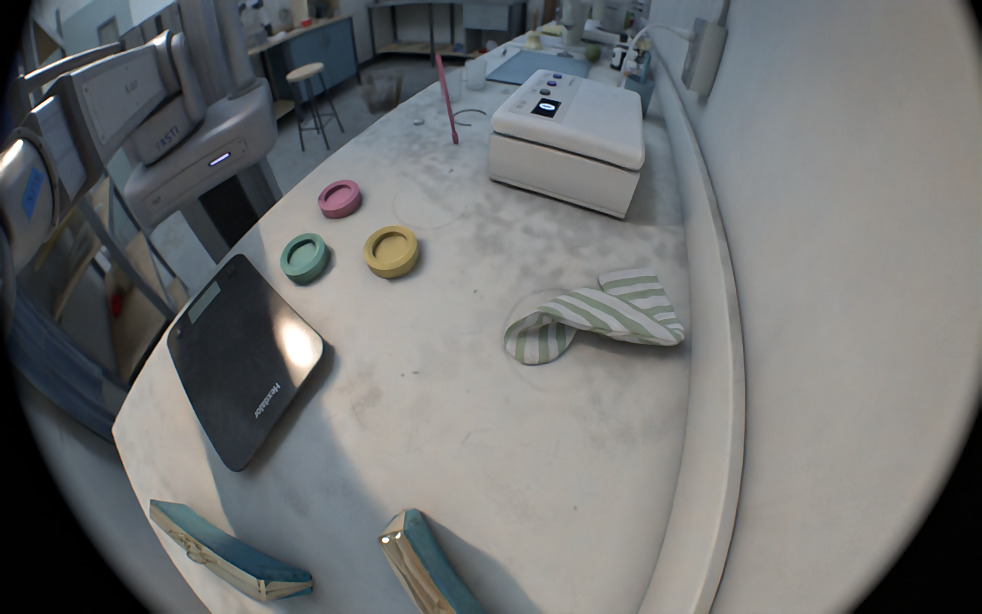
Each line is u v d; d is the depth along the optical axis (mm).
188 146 280
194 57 328
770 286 173
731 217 274
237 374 185
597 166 344
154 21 207
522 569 121
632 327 231
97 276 436
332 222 360
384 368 236
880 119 64
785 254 162
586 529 144
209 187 332
